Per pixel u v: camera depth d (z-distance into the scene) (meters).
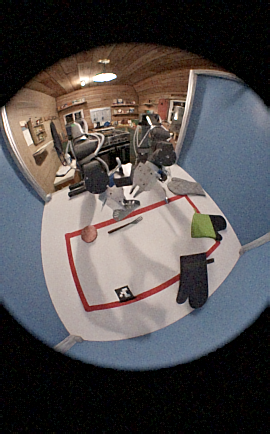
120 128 1.976
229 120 0.204
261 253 0.145
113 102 1.503
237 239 0.414
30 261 0.228
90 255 0.392
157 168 0.301
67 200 0.575
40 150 0.636
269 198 0.148
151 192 0.628
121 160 1.789
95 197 0.593
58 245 0.396
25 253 0.218
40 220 0.449
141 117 0.334
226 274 0.295
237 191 0.382
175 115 0.924
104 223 0.493
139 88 1.175
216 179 0.524
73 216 0.507
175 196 0.616
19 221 0.245
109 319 0.205
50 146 1.088
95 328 0.152
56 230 0.445
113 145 1.423
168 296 0.286
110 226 0.485
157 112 1.450
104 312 0.228
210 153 0.482
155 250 0.421
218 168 0.473
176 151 0.763
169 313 0.227
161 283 0.328
